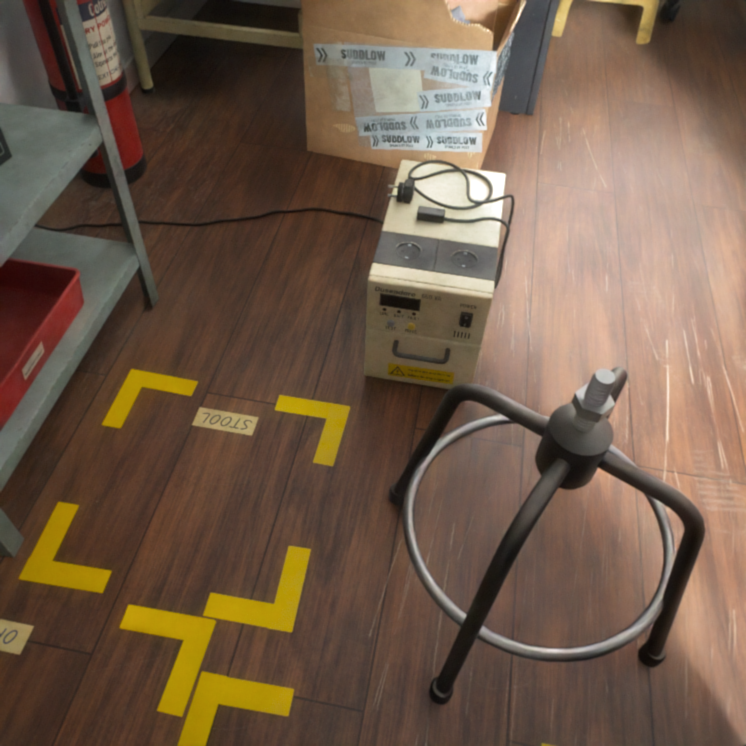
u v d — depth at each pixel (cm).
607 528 110.3
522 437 121.1
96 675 93.0
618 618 100.9
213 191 163.7
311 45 155.1
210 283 143.3
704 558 107.5
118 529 106.9
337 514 110.1
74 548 104.6
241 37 175.0
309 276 145.8
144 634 96.8
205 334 134.0
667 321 141.2
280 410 122.8
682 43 225.3
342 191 165.7
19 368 101.8
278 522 108.8
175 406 122.6
